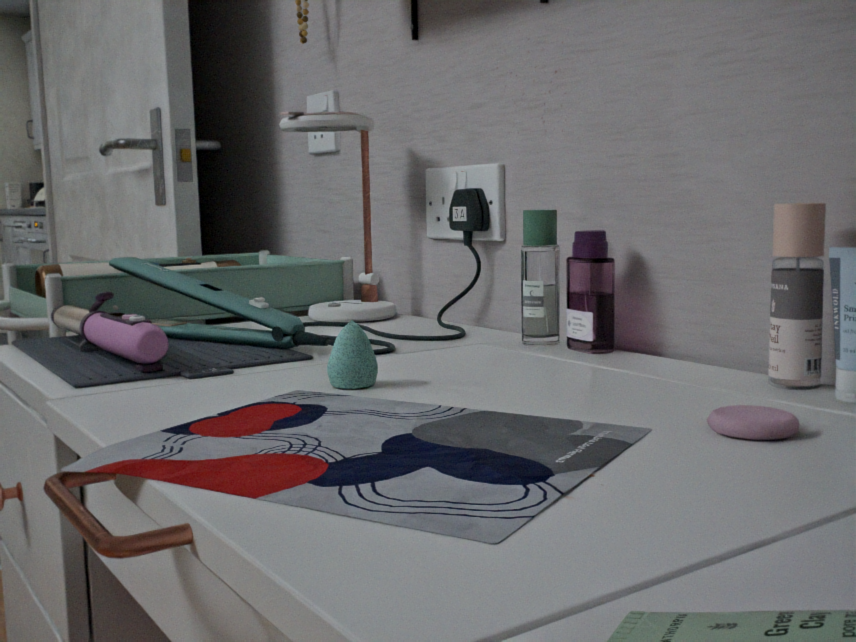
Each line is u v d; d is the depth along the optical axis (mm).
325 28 1320
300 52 1391
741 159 757
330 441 550
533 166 972
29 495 807
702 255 799
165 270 976
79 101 1867
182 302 1109
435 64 1103
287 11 1414
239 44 1575
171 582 546
